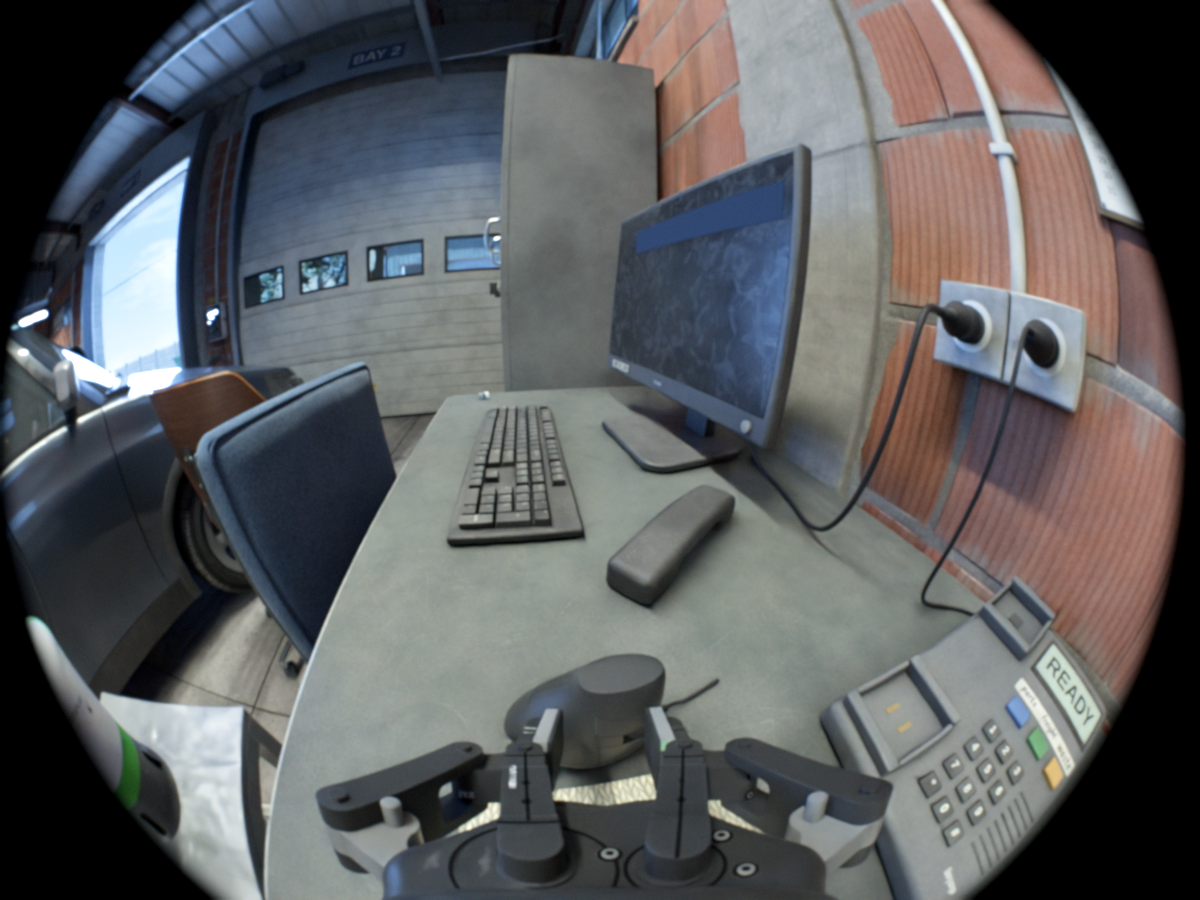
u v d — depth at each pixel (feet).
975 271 0.685
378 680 0.611
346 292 9.144
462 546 1.109
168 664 1.653
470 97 7.894
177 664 1.747
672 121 2.561
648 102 2.572
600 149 2.714
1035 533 0.529
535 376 3.403
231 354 9.031
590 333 3.365
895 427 1.186
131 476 1.476
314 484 1.228
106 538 1.042
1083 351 0.282
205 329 8.275
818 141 1.143
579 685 0.467
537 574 1.004
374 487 1.832
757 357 1.144
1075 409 0.347
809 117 1.122
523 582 0.970
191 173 4.929
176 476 2.090
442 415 2.456
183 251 6.236
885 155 0.873
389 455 2.084
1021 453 0.609
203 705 1.538
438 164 8.568
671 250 1.648
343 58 5.337
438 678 0.649
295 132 6.556
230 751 0.515
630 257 2.136
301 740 0.409
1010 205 0.408
